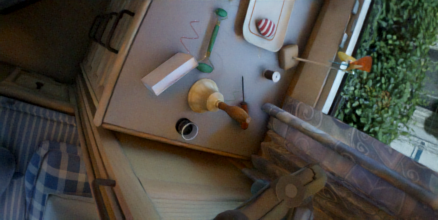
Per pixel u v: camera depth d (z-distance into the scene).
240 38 0.568
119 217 0.310
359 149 0.499
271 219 0.128
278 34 0.628
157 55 0.466
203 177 0.546
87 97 0.700
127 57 0.432
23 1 0.660
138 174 0.416
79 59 1.039
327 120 0.559
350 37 0.606
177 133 0.556
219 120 0.616
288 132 0.602
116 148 0.455
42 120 0.650
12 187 0.624
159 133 0.528
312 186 0.144
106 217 0.259
